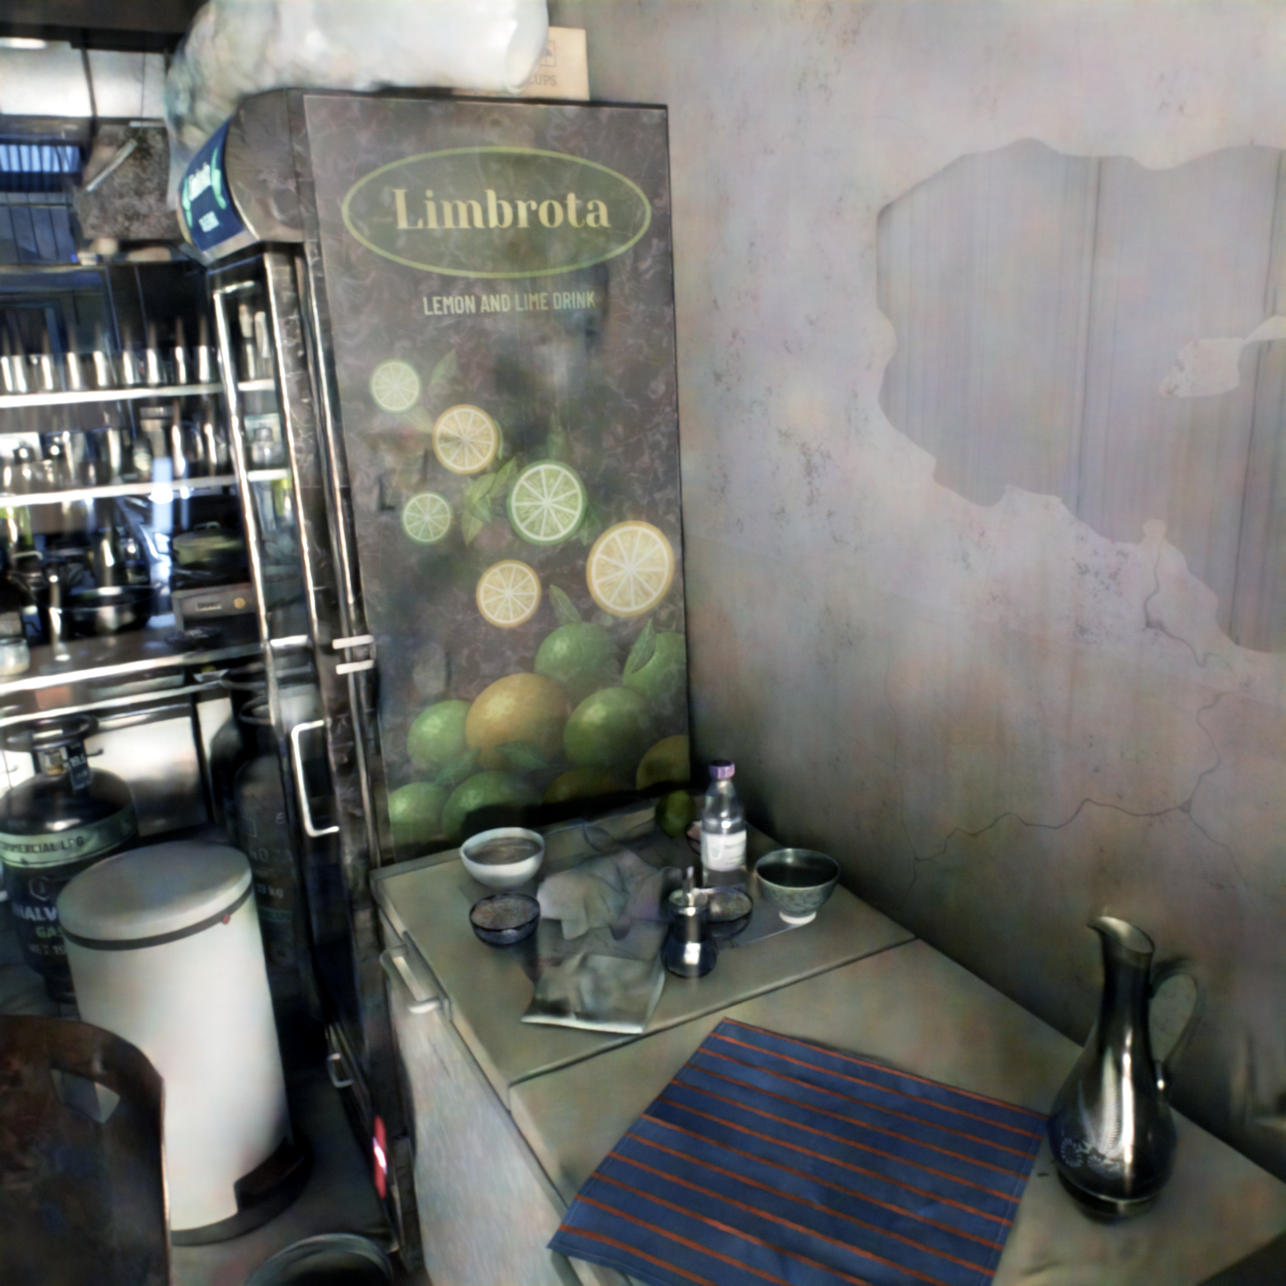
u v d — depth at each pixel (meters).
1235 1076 1.227
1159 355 1.157
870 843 1.755
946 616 1.512
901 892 1.706
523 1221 1.357
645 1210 1.097
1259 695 1.124
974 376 1.390
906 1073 1.273
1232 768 1.165
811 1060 1.303
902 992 1.425
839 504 1.678
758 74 1.673
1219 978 1.224
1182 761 1.218
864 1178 1.123
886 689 1.653
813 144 1.589
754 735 2.012
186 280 7.489
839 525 1.686
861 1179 1.122
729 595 2.006
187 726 3.594
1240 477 1.101
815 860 1.641
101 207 5.457
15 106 5.207
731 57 1.726
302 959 2.788
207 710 3.622
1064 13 1.189
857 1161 1.146
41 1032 1.437
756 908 1.638
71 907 2.087
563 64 1.893
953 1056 1.300
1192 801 1.216
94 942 2.040
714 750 2.155
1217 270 1.084
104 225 5.480
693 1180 1.132
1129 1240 1.038
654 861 1.792
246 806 2.973
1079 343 1.241
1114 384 1.210
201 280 6.761
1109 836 1.326
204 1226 2.219
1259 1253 1.016
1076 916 1.395
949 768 1.559
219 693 3.686
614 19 2.019
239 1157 2.229
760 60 1.663
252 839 2.999
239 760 3.242
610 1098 1.257
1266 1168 1.212
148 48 5.948
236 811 3.038
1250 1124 1.220
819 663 1.794
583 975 1.484
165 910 2.060
